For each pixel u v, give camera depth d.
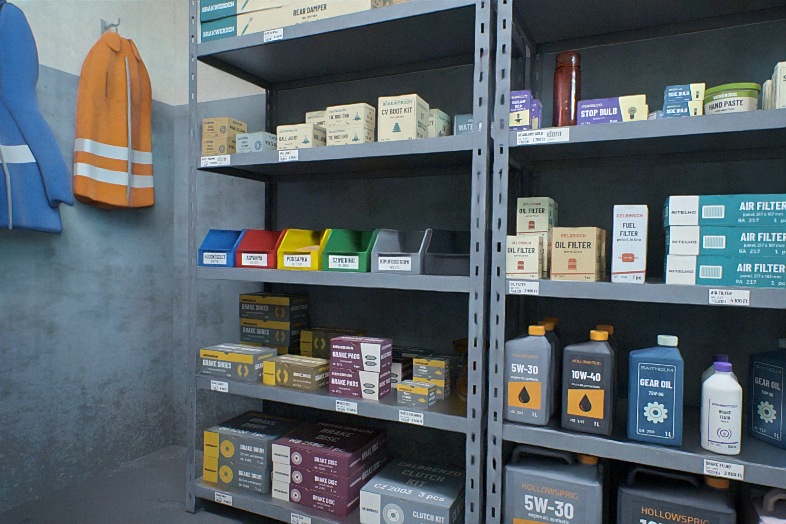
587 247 1.257
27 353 1.841
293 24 1.609
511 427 1.322
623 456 1.214
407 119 1.459
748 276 1.144
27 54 1.663
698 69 1.499
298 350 1.923
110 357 2.122
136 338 2.226
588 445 1.245
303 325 1.943
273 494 1.701
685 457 1.160
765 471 1.099
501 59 1.312
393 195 1.912
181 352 2.376
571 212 1.651
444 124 1.645
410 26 1.558
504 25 1.468
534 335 1.334
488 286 1.396
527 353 1.328
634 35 1.552
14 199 1.639
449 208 1.822
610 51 1.595
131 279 2.197
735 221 1.152
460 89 1.797
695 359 1.516
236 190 2.223
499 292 1.328
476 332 1.353
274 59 1.850
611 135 1.211
